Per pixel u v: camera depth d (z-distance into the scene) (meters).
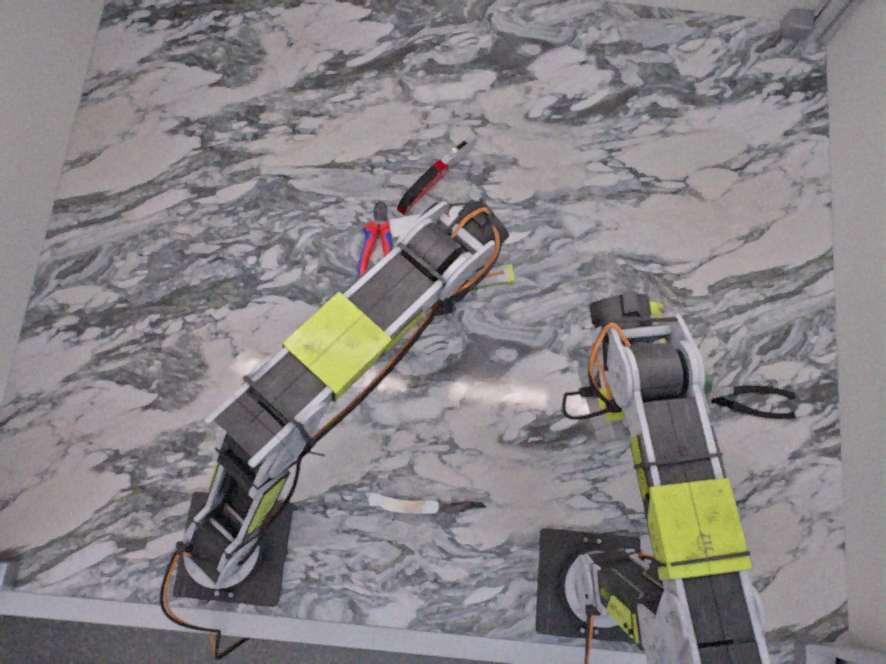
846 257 1.125
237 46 1.212
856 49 1.163
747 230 1.168
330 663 1.725
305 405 0.642
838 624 1.022
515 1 1.258
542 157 1.185
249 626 0.991
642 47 1.245
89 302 1.092
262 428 0.628
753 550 1.042
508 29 1.243
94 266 1.106
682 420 0.632
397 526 1.029
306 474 1.042
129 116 1.171
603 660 1.000
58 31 1.093
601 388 0.723
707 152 1.200
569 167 1.183
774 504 1.060
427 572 1.016
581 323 1.117
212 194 1.144
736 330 1.125
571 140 1.195
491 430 1.069
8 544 1.002
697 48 1.250
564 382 1.092
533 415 1.078
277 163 1.162
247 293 1.106
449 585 1.012
